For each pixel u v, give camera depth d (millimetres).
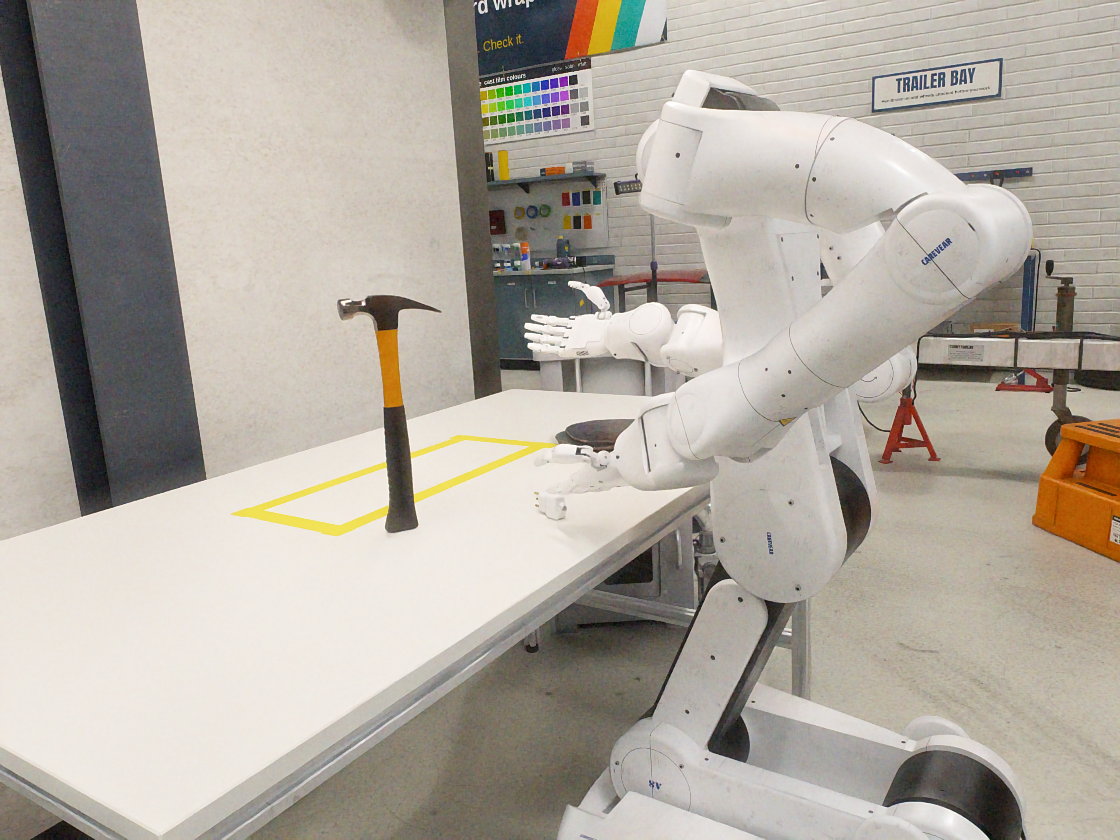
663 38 7170
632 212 7661
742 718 1264
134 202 1552
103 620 952
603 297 1504
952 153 6225
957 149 6203
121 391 1552
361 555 1109
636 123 7469
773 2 6667
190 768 664
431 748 1980
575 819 1143
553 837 1661
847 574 2824
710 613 1120
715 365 1334
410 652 834
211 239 1838
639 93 7399
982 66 6009
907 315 691
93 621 951
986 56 5992
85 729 729
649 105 7373
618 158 7627
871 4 6308
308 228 2062
